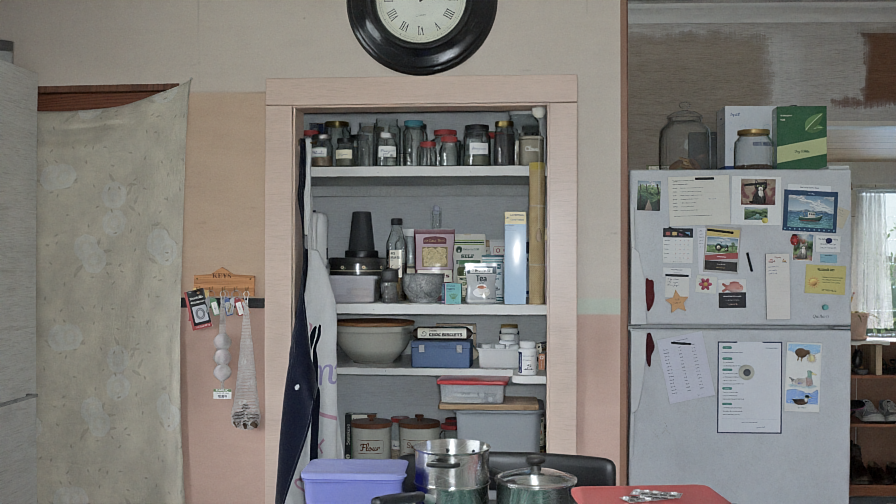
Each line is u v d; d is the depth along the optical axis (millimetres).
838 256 3192
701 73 3909
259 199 3011
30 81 3012
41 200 3078
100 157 3054
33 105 3033
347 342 3388
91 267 3059
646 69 3927
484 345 3305
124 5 3049
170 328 3031
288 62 3006
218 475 3018
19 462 2947
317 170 3190
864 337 5757
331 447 2995
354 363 3434
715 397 3222
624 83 2924
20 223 2959
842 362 3189
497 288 3207
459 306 3091
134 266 3036
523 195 3724
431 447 2133
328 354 3014
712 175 3226
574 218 2915
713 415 3222
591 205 2930
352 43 2990
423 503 2023
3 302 2862
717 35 3905
